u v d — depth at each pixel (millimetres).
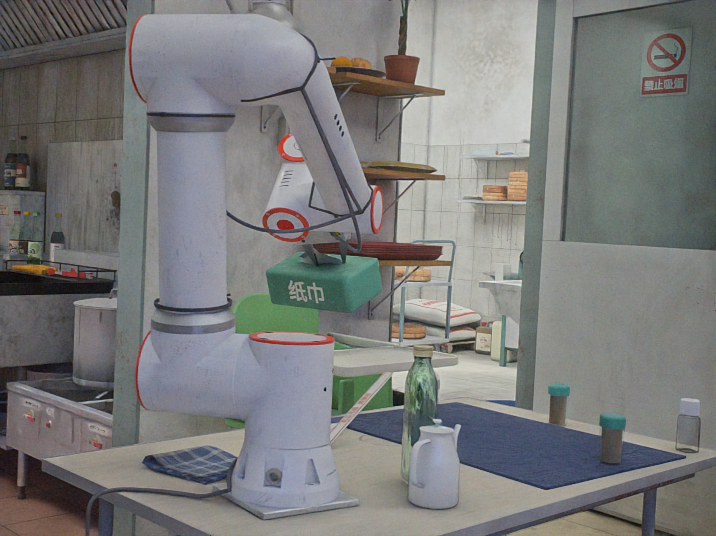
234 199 2938
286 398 1269
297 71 1232
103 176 4431
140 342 2742
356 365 2372
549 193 4000
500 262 8399
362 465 1529
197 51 1224
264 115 2987
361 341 2770
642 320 3662
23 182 4831
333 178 1444
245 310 2673
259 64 1214
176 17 1257
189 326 1290
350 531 1205
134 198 2757
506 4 8357
